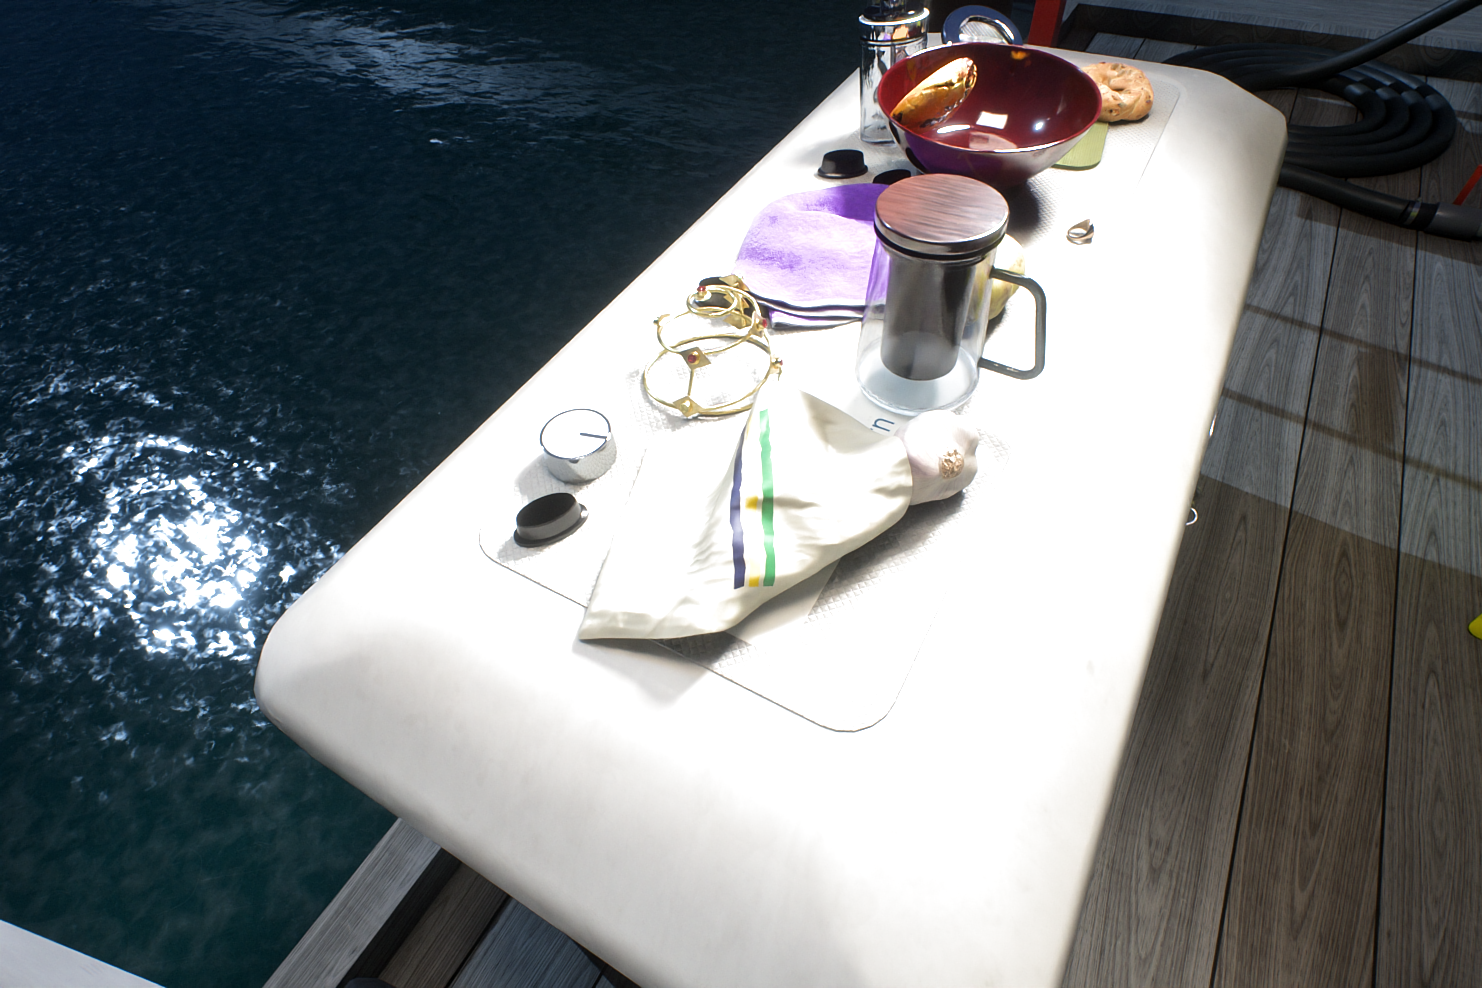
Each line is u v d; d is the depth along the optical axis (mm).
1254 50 2251
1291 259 1684
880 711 429
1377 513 1247
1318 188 1808
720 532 453
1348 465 1313
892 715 429
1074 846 428
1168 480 580
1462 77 2159
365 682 493
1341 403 1405
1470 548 1196
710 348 636
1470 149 1926
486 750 457
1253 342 1522
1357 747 1014
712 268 711
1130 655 499
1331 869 924
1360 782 986
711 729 431
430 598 500
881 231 489
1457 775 984
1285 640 1116
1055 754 441
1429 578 1167
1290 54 2230
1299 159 1869
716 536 453
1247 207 800
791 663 451
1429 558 1189
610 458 552
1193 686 1079
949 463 486
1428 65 2177
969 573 485
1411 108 2011
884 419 572
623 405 598
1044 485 530
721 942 398
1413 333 1512
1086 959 880
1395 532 1222
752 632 465
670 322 663
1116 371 602
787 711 433
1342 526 1235
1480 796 967
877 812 400
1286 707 1053
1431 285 1601
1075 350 612
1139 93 826
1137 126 831
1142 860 942
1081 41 2465
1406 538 1214
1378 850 935
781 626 466
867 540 474
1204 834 957
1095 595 499
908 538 503
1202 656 1107
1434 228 1691
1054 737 444
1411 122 1972
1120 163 785
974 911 384
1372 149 1875
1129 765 1015
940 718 429
